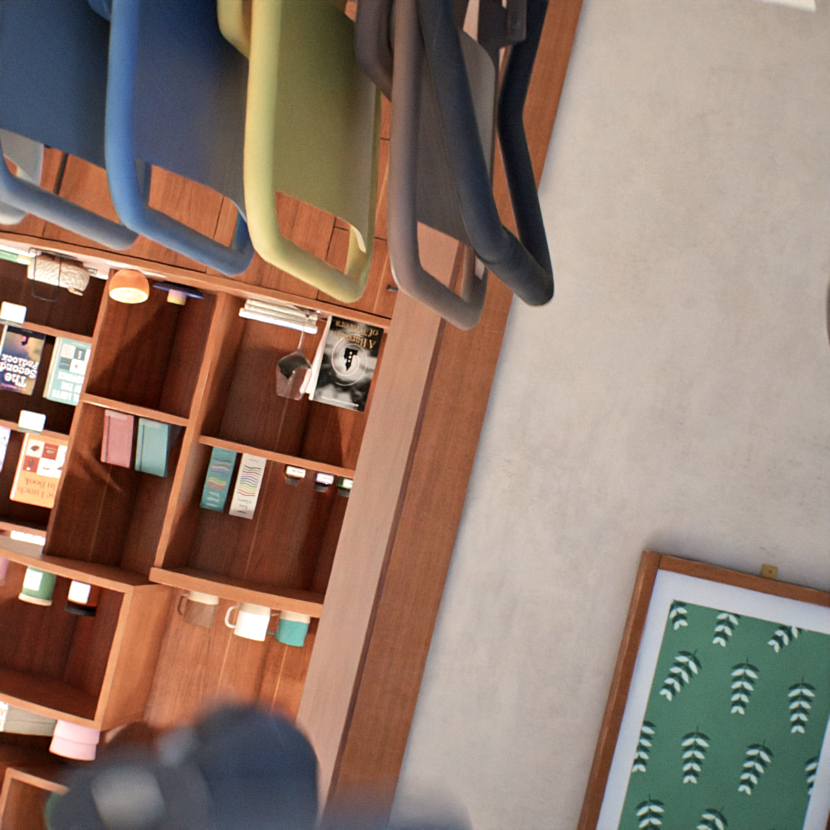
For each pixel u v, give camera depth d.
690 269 3.626
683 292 3.625
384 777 3.534
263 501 6.307
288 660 6.320
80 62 1.843
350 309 5.787
